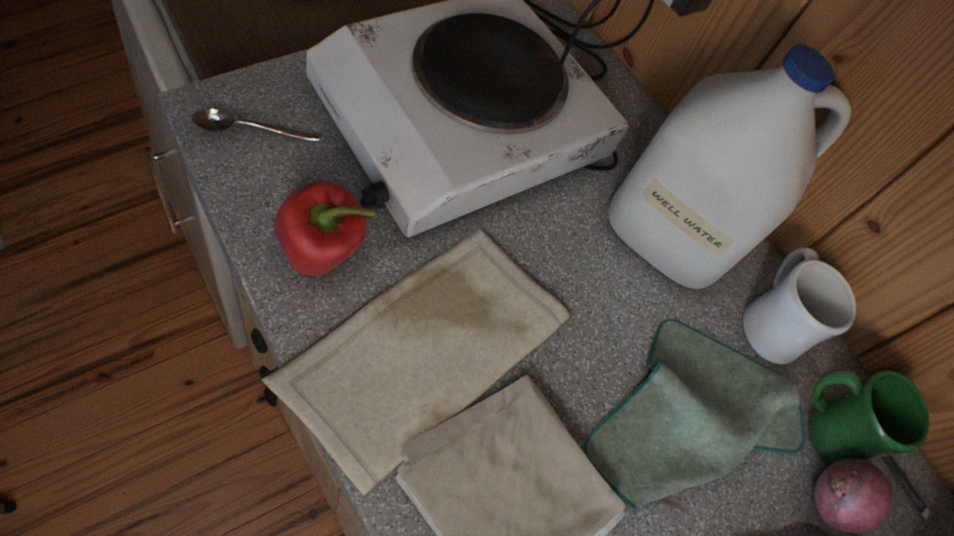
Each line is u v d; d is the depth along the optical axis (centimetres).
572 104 67.6
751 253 72.0
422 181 60.1
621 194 66.5
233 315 126.5
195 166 62.6
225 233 59.9
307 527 130.8
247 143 65.2
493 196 64.2
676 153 56.8
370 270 61.1
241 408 139.8
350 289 59.8
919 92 52.1
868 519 52.3
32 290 141.4
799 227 69.6
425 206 59.4
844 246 65.2
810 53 50.3
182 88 66.9
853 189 61.9
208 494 129.6
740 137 53.5
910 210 57.1
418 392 56.1
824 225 66.6
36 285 142.2
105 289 145.7
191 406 137.6
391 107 62.8
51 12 182.4
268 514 130.4
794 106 51.3
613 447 57.3
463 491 51.8
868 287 64.3
